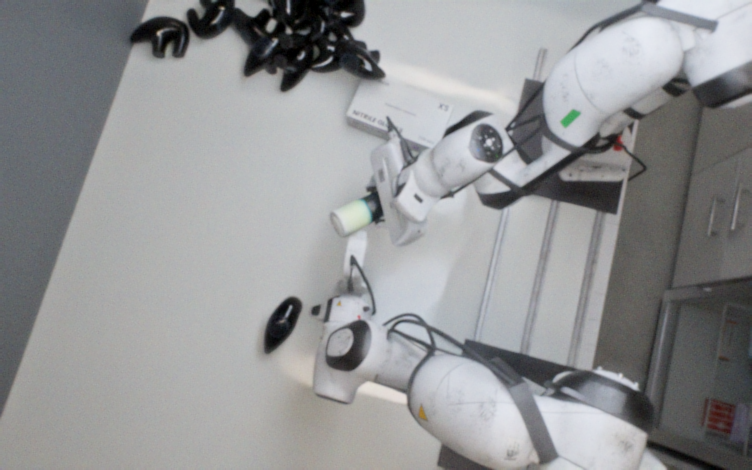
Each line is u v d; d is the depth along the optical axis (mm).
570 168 1330
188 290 1327
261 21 1387
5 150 1081
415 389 700
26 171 1155
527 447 592
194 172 1376
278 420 1278
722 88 680
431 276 1332
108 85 1367
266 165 1379
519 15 1445
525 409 592
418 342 777
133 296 1325
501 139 890
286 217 1357
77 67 1232
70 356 1302
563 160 847
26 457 1265
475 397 619
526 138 937
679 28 681
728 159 1905
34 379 1293
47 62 1134
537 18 1443
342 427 1275
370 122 1329
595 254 1321
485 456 598
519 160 969
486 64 1423
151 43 1389
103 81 1342
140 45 1431
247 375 1295
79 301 1323
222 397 1286
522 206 1361
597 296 1327
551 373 1269
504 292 1326
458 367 674
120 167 1378
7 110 1060
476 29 1438
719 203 1889
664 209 2220
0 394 1255
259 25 1377
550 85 784
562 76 761
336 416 1279
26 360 1301
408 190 947
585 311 1298
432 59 1425
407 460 1263
